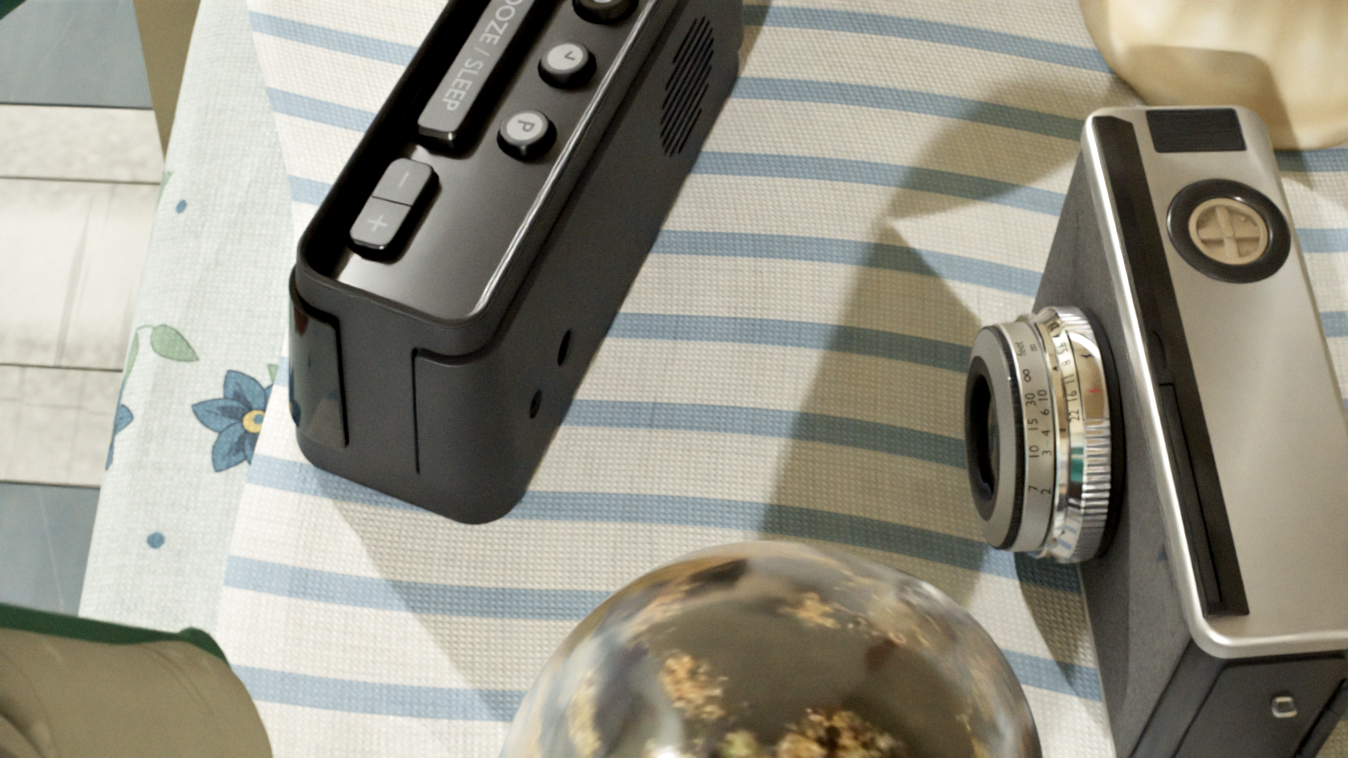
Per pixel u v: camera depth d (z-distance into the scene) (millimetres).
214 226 504
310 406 448
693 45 482
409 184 433
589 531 467
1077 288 456
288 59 525
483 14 455
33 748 104
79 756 109
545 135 437
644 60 459
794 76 531
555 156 437
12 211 1596
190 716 118
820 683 215
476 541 465
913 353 493
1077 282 455
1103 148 438
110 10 1696
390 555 462
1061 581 465
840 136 523
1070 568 467
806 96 528
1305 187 521
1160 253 428
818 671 217
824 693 214
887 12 543
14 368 1528
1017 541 439
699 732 208
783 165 517
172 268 498
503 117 443
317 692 445
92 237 1587
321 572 459
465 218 430
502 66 447
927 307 499
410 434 444
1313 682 401
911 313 498
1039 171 520
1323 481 405
